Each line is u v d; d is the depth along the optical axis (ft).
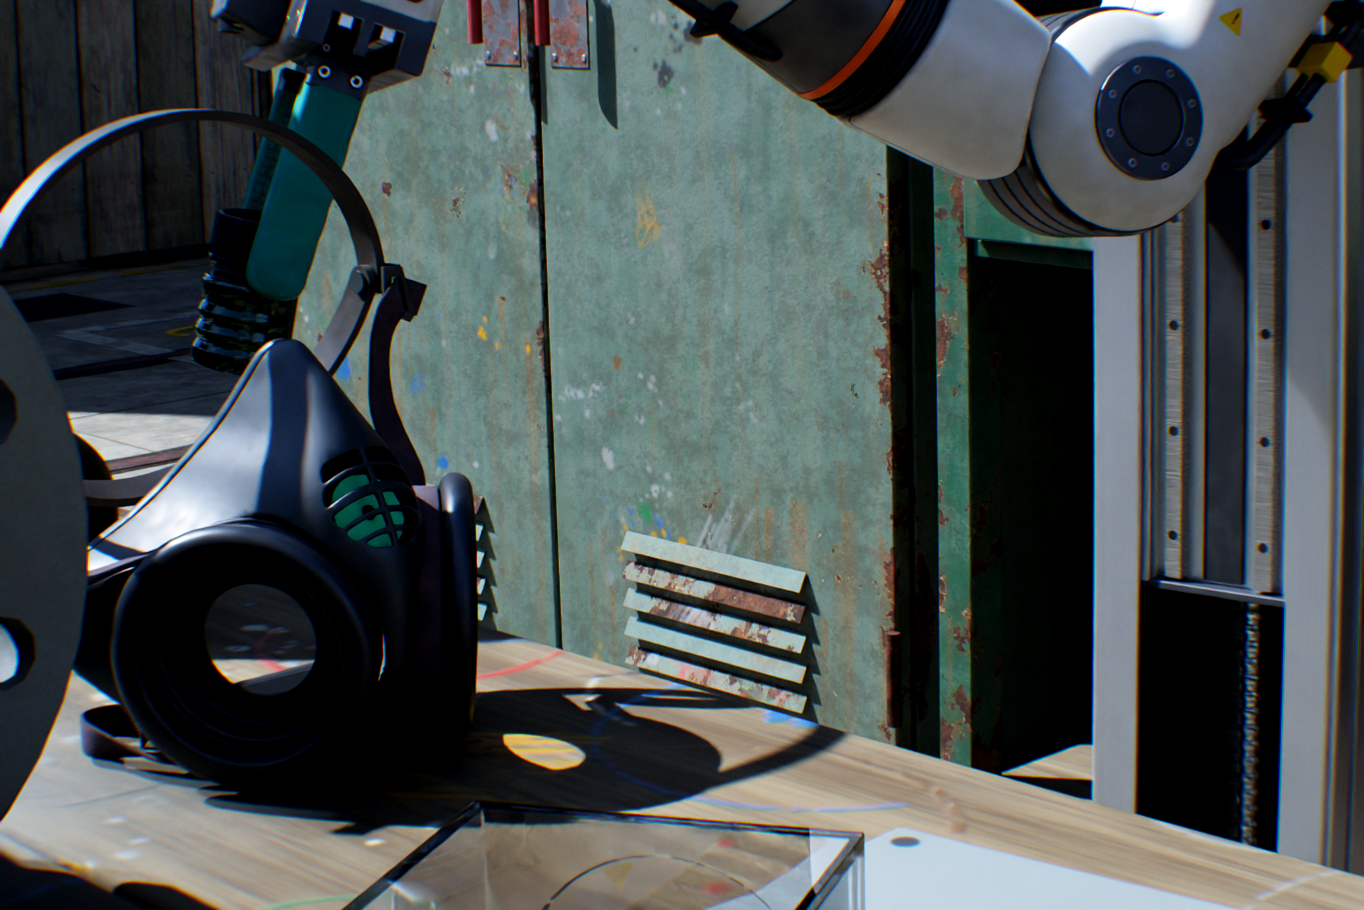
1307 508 4.766
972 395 7.499
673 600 8.960
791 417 8.413
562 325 9.191
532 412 9.387
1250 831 5.135
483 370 9.561
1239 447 4.888
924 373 8.132
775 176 8.305
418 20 3.048
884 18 3.330
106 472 3.082
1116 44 3.434
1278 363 4.804
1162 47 3.456
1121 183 3.440
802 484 8.421
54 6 24.125
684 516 8.865
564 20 8.939
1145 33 3.457
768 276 8.396
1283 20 3.538
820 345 8.269
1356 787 4.908
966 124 3.406
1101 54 3.426
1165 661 5.277
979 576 7.613
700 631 8.891
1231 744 5.287
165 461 16.274
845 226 8.112
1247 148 3.665
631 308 8.908
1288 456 4.774
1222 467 4.918
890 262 8.000
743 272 8.478
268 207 3.091
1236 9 3.496
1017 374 8.417
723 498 8.708
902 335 8.067
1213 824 5.377
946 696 7.734
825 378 8.274
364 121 9.882
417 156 9.668
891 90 3.383
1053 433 8.568
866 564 8.261
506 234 9.348
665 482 8.911
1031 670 8.642
